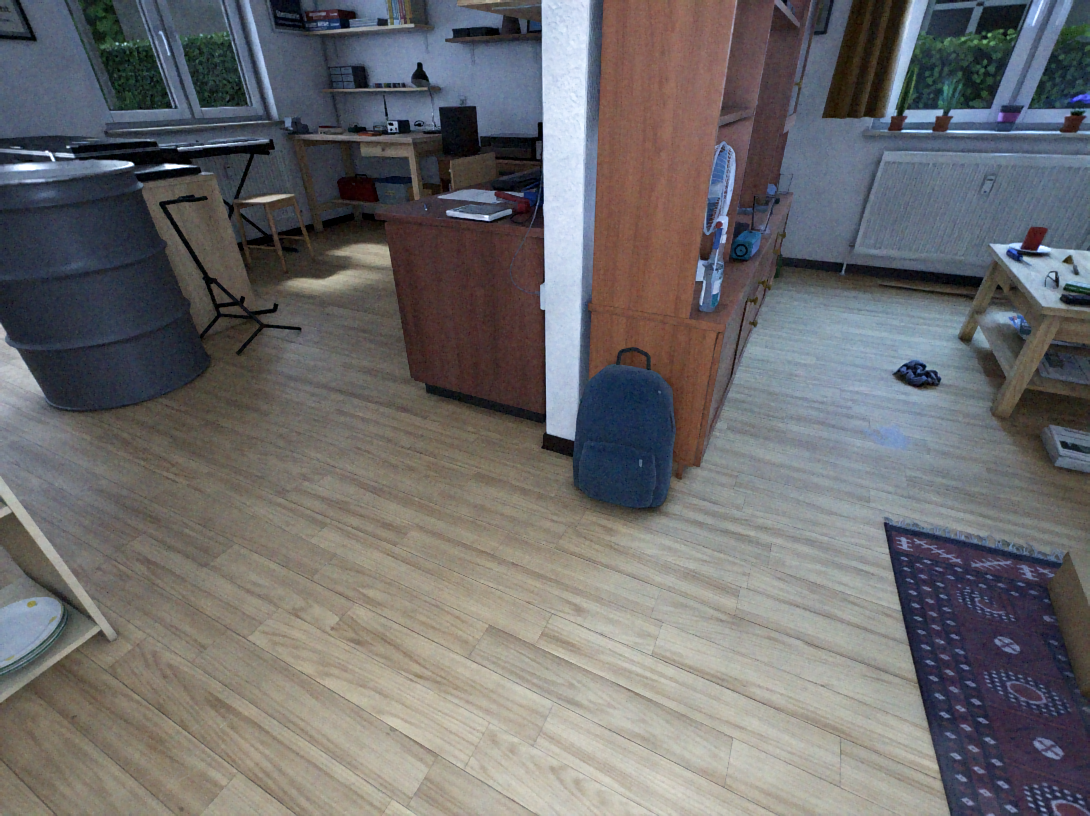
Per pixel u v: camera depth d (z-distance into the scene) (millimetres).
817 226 3472
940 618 1239
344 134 4263
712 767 980
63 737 1045
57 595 1248
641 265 1399
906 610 1258
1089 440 1757
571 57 1216
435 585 1347
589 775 971
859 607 1273
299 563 1417
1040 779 953
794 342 2583
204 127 3767
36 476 1760
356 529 1524
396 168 4766
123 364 2087
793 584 1334
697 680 1122
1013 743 1005
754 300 1847
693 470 1734
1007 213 2947
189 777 980
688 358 1467
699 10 1082
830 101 3033
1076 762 977
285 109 4326
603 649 1187
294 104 4387
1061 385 1888
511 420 2013
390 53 4259
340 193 4798
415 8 3847
